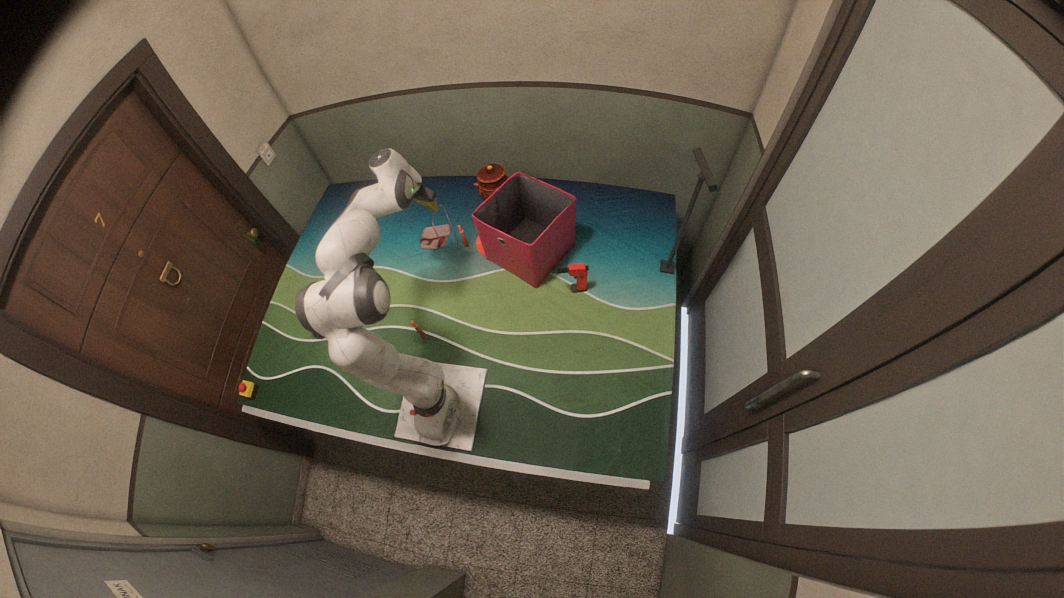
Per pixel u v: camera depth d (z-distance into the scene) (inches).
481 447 49.93
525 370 52.93
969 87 9.08
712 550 50.06
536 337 54.32
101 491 23.54
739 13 29.91
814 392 32.88
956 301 14.98
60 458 16.26
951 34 7.89
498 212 52.73
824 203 32.43
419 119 55.43
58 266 14.33
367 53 40.04
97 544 18.41
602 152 61.10
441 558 74.96
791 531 33.16
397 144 61.32
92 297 22.09
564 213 48.40
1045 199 6.13
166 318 38.09
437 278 57.50
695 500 66.90
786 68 32.43
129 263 28.02
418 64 43.68
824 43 24.06
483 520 77.43
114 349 27.91
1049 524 6.45
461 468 80.61
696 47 37.26
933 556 14.60
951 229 14.82
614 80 45.81
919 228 18.69
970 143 11.25
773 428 41.37
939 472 16.40
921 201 17.91
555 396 51.84
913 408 19.91
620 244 58.93
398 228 60.90
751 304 53.34
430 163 66.81
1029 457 9.09
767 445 43.67
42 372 13.14
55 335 15.95
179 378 42.63
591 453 49.61
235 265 52.16
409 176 33.92
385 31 36.51
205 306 46.70
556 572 74.25
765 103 40.60
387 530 76.49
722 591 43.22
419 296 56.62
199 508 44.74
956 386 15.74
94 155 14.24
